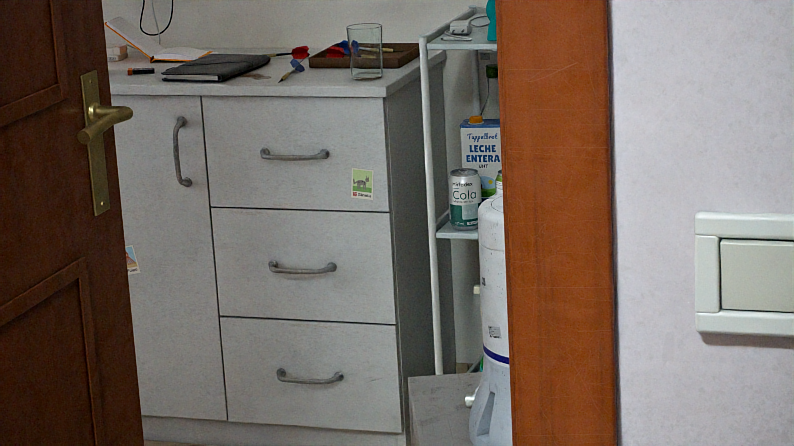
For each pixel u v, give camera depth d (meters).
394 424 3.763
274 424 3.887
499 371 2.114
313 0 4.011
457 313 4.106
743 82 1.154
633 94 1.178
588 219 1.200
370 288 3.698
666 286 1.206
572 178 1.196
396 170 3.672
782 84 1.147
